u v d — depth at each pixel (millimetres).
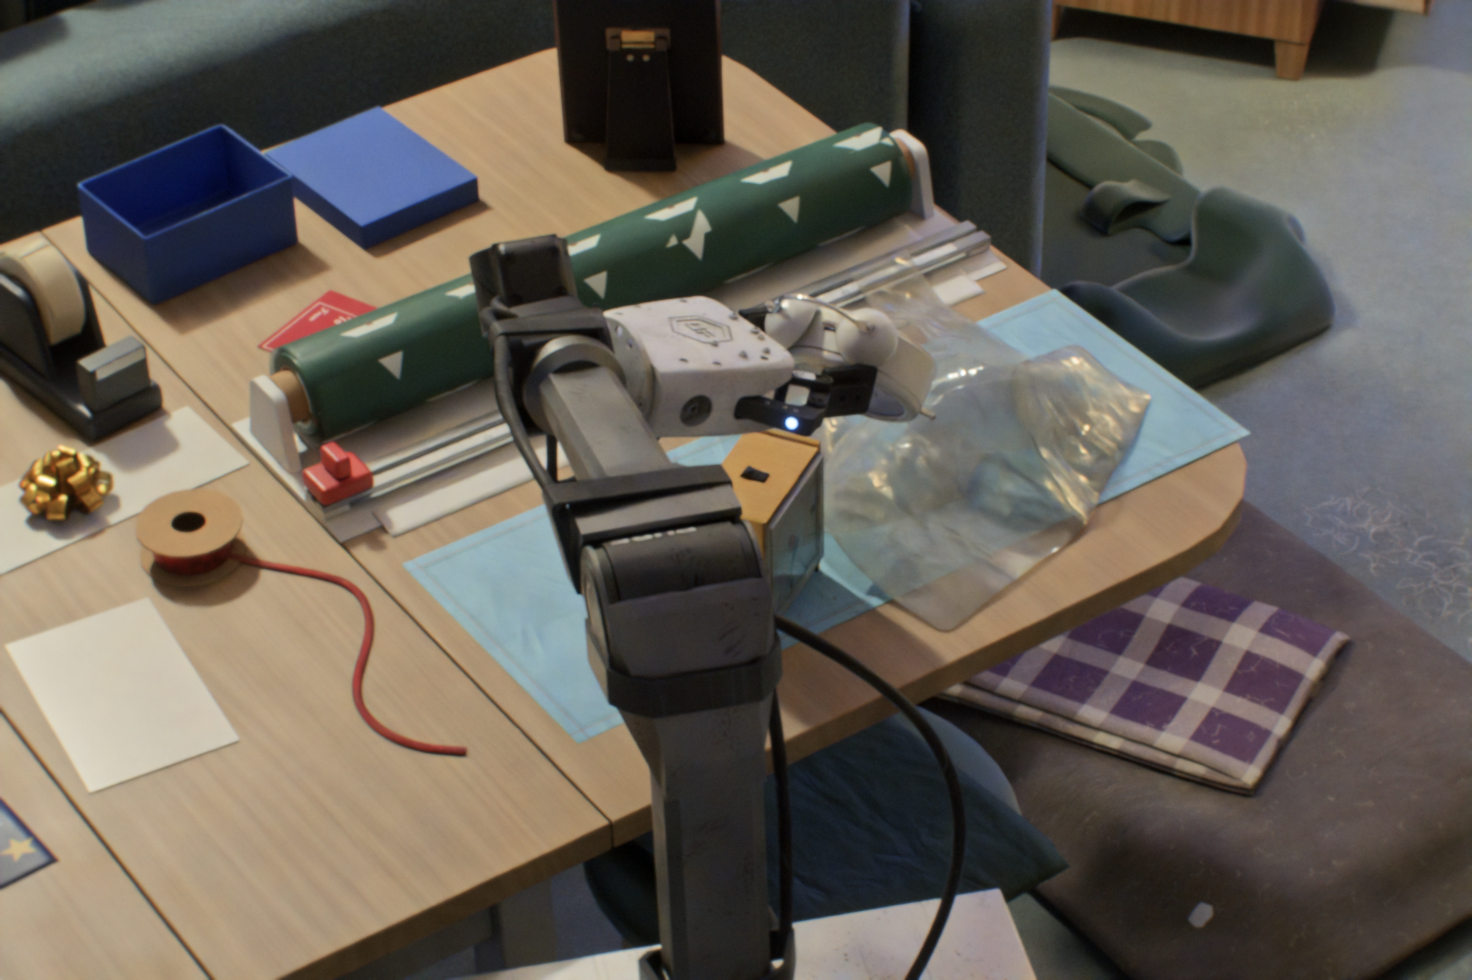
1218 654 3173
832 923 2053
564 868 2058
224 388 2419
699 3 2555
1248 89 4144
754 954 1722
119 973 1964
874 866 2423
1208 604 3223
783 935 1772
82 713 2144
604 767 2101
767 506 2137
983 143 3253
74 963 1971
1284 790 3051
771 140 2671
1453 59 4200
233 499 2318
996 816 2459
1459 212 3925
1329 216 3920
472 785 2090
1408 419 3610
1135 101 4124
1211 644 3182
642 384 1985
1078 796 3055
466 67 2840
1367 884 2967
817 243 2510
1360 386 3658
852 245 2541
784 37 3032
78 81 2653
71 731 2130
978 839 2440
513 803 2076
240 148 2577
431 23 2794
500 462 2341
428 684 2164
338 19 2748
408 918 2000
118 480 2334
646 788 2086
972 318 2477
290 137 2770
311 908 2006
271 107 2743
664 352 1997
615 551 1654
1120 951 2964
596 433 1769
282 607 2226
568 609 2221
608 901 2424
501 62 2859
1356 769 3070
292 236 2557
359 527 2288
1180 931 2958
